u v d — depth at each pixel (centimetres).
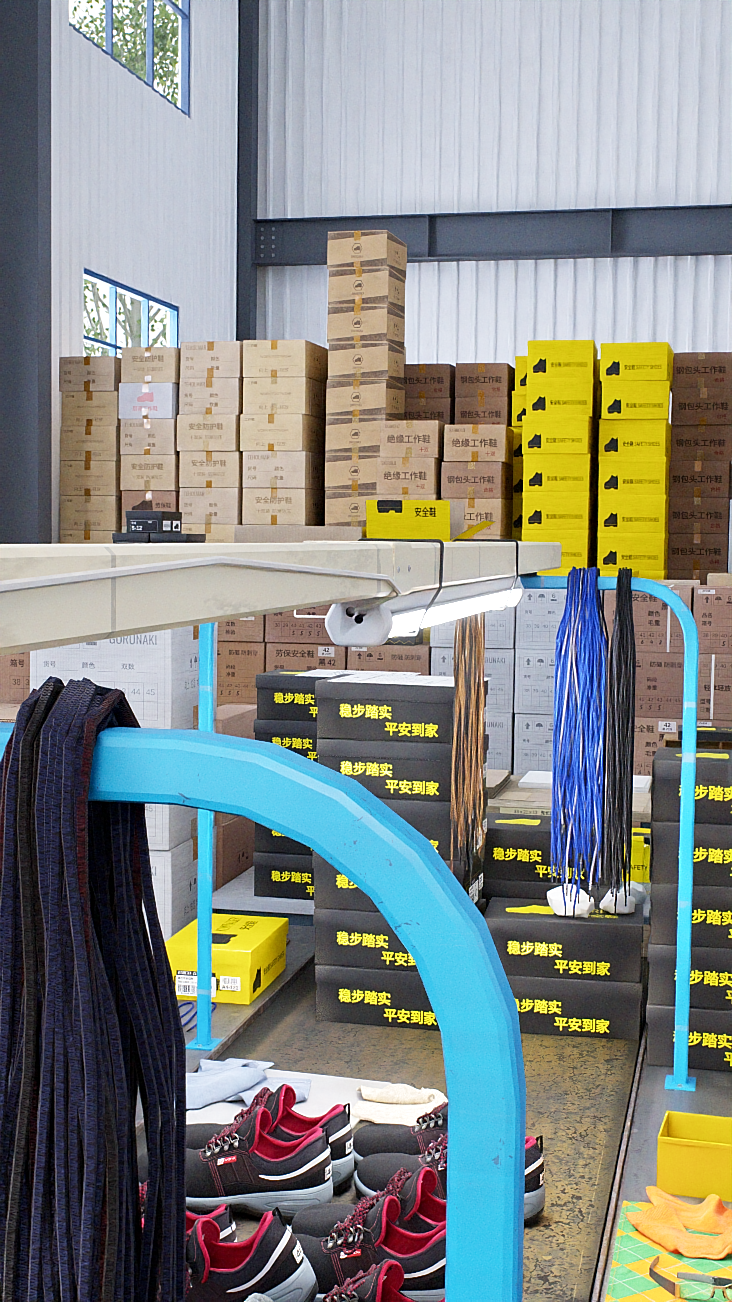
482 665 320.5
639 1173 271.1
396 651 817.8
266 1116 256.4
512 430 1214.3
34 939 57.9
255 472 1204.7
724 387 1197.5
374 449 1186.6
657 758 324.9
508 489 1204.1
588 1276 233.0
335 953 352.7
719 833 320.4
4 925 57.9
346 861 57.5
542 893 381.2
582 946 343.2
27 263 1174.3
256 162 1755.2
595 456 1196.2
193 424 1212.8
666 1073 322.0
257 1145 257.2
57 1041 57.6
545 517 1162.1
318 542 180.8
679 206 1650.4
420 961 57.2
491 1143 57.0
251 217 1742.9
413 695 344.6
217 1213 223.8
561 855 314.3
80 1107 57.8
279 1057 329.0
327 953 353.2
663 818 323.5
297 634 827.9
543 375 1161.0
